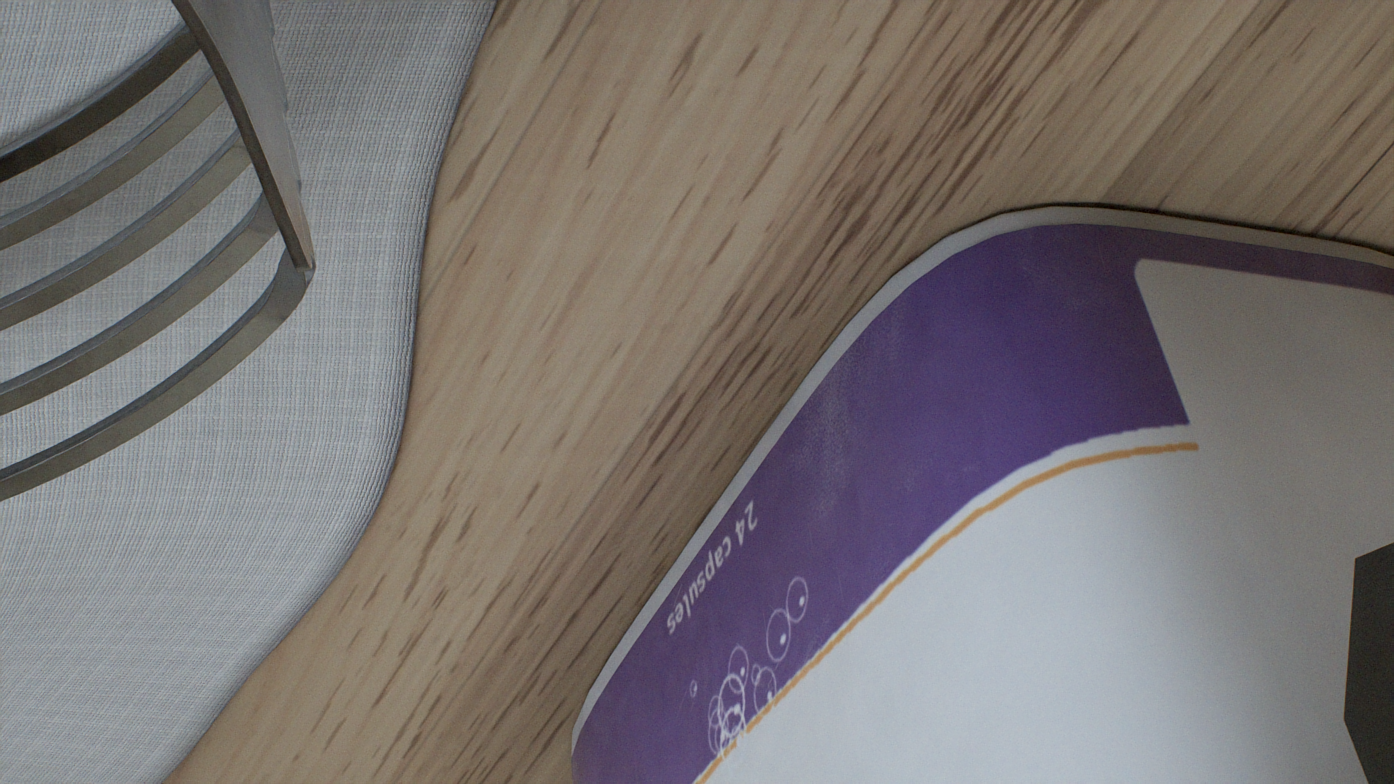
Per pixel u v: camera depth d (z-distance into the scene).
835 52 0.382
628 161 0.392
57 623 0.450
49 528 0.431
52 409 0.409
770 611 0.436
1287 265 0.423
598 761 0.487
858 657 0.410
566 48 0.372
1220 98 0.404
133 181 0.375
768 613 0.436
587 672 0.492
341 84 0.367
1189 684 0.366
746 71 0.382
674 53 0.377
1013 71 0.392
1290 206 0.426
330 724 0.490
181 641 0.459
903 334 0.414
